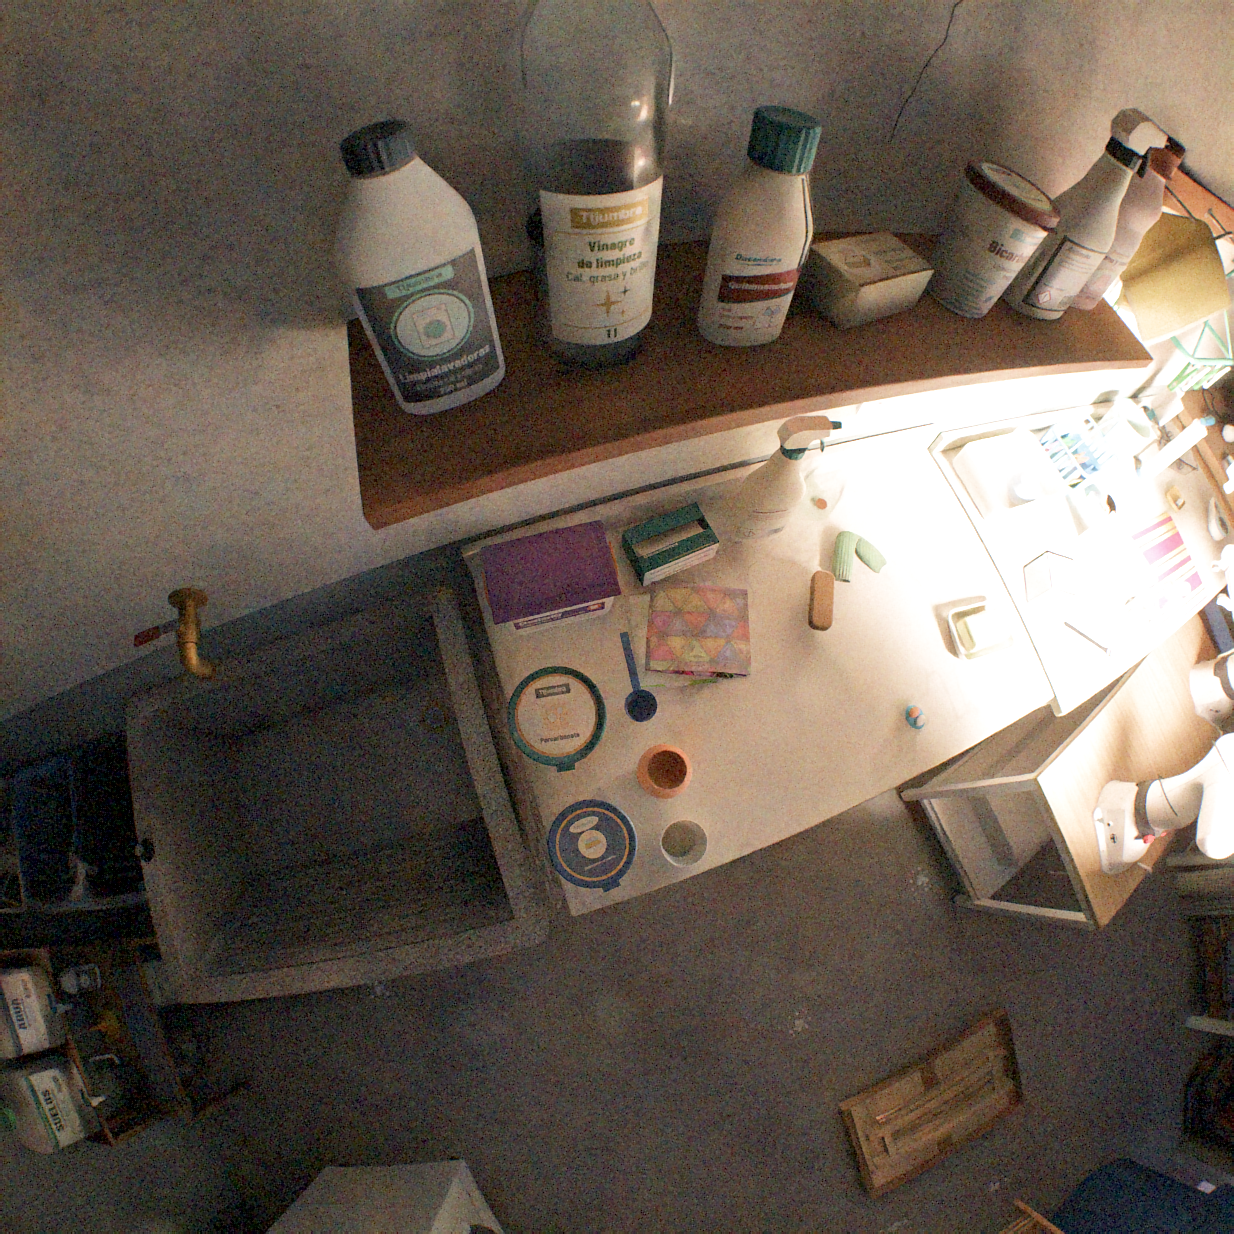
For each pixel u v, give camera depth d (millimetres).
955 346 383
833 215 418
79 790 837
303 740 1060
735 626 795
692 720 755
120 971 987
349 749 1058
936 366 372
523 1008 1336
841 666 784
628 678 774
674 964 1389
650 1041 1308
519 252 383
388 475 325
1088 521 930
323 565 694
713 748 742
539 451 331
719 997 1354
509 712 620
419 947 675
